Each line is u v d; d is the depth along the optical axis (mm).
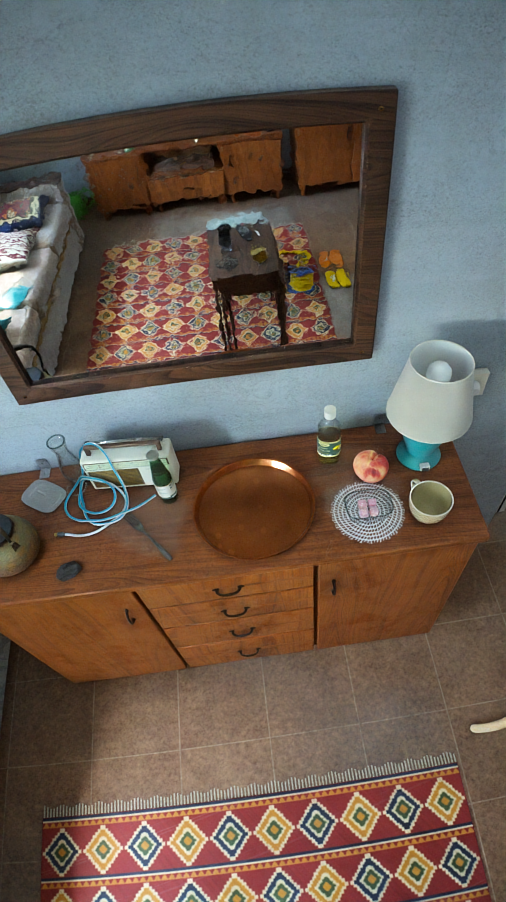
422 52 766
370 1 693
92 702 1956
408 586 1550
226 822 1714
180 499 1420
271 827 1701
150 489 1442
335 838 1675
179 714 1923
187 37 711
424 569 1463
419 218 1026
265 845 1671
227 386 1343
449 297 1202
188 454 1506
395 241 1065
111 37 691
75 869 1637
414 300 1197
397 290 1169
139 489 1444
